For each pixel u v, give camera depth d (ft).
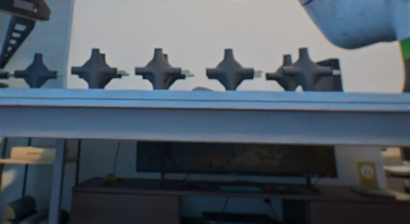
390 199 5.126
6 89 1.476
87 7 6.153
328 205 5.179
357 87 5.395
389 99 1.343
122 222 5.352
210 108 1.402
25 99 1.460
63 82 5.725
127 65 5.788
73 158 6.376
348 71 5.476
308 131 1.366
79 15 6.121
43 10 1.922
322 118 1.376
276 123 1.384
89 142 7.240
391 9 1.810
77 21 6.091
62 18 8.114
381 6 1.860
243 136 1.380
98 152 7.166
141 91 1.428
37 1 1.887
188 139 1.393
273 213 6.567
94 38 5.973
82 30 6.034
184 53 5.771
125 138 1.413
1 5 1.774
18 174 7.176
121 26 5.998
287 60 1.708
